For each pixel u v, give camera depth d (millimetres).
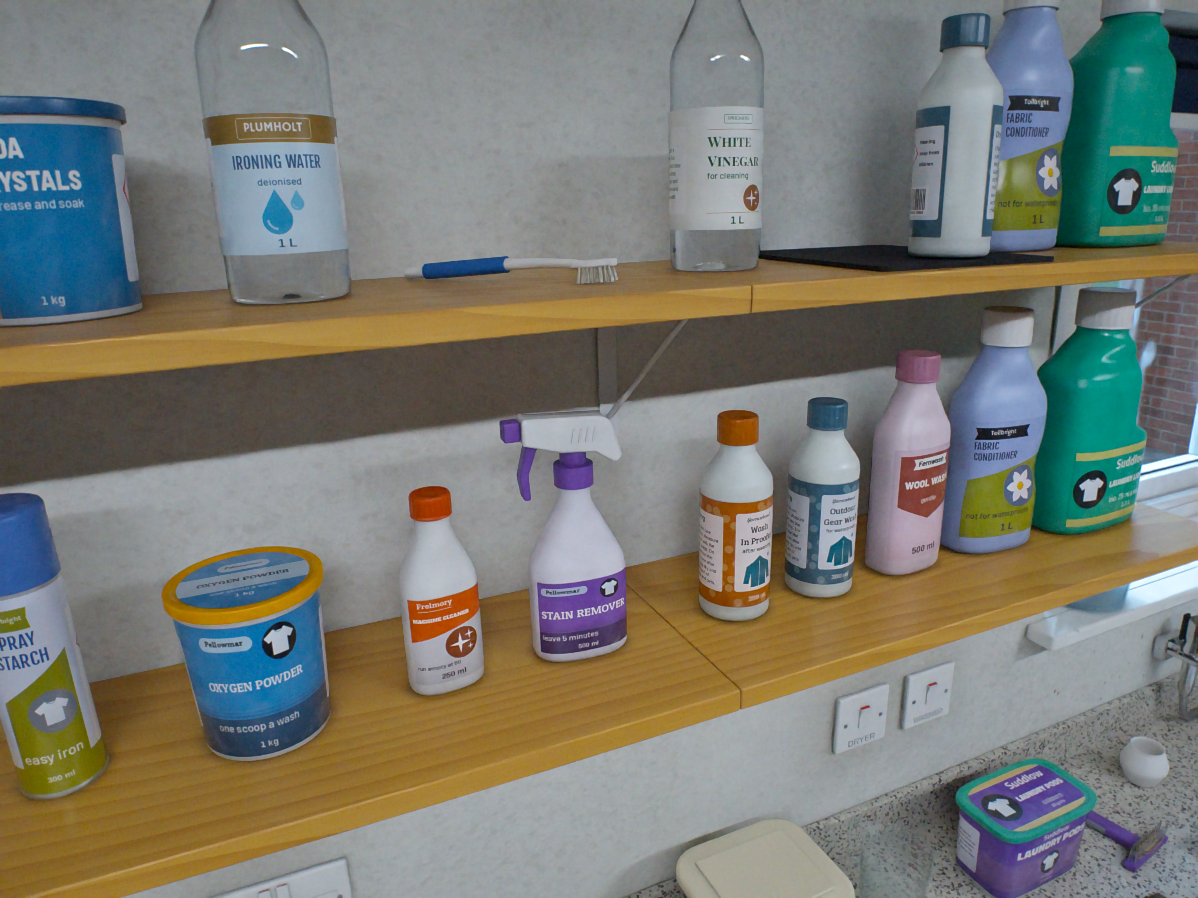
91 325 457
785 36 793
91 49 573
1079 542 894
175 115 605
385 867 850
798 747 1061
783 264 711
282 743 580
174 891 761
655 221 788
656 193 781
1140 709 1369
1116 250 792
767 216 837
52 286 461
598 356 792
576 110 728
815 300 580
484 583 812
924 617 748
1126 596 1261
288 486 710
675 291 533
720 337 851
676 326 655
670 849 1014
